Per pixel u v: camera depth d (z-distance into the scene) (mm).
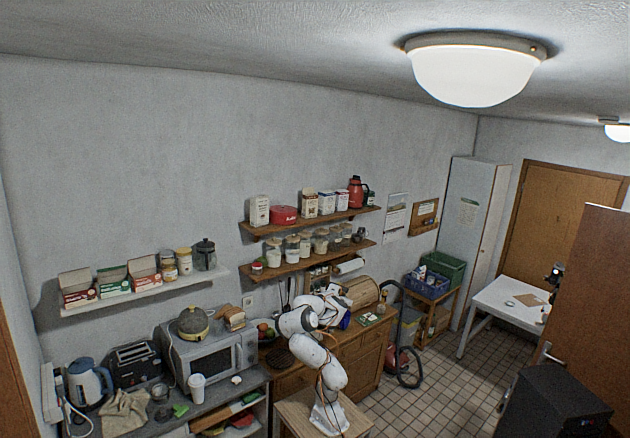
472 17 480
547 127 3179
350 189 2374
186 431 1518
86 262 1453
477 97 650
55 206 1311
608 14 396
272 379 1787
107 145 1390
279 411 1699
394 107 2633
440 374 3048
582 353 1771
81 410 1367
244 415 1946
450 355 3321
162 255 1614
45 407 1077
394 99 2607
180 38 809
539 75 863
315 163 2239
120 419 1394
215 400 1578
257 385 1719
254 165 1933
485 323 3528
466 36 563
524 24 475
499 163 3330
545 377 1648
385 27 605
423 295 3277
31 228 1269
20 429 770
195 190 1734
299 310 1498
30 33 751
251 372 1794
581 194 3008
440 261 3770
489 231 3455
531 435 1571
